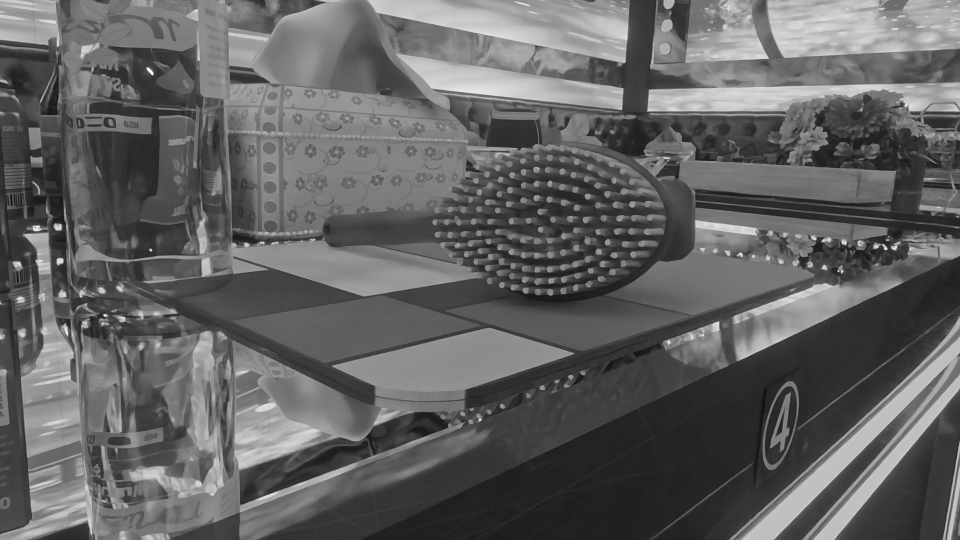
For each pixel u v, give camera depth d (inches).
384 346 9.02
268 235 17.71
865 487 14.90
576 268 11.33
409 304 11.35
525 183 10.95
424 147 21.60
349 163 19.27
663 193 11.15
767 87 196.15
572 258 11.74
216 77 10.96
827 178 40.79
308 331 9.56
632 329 10.38
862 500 14.88
